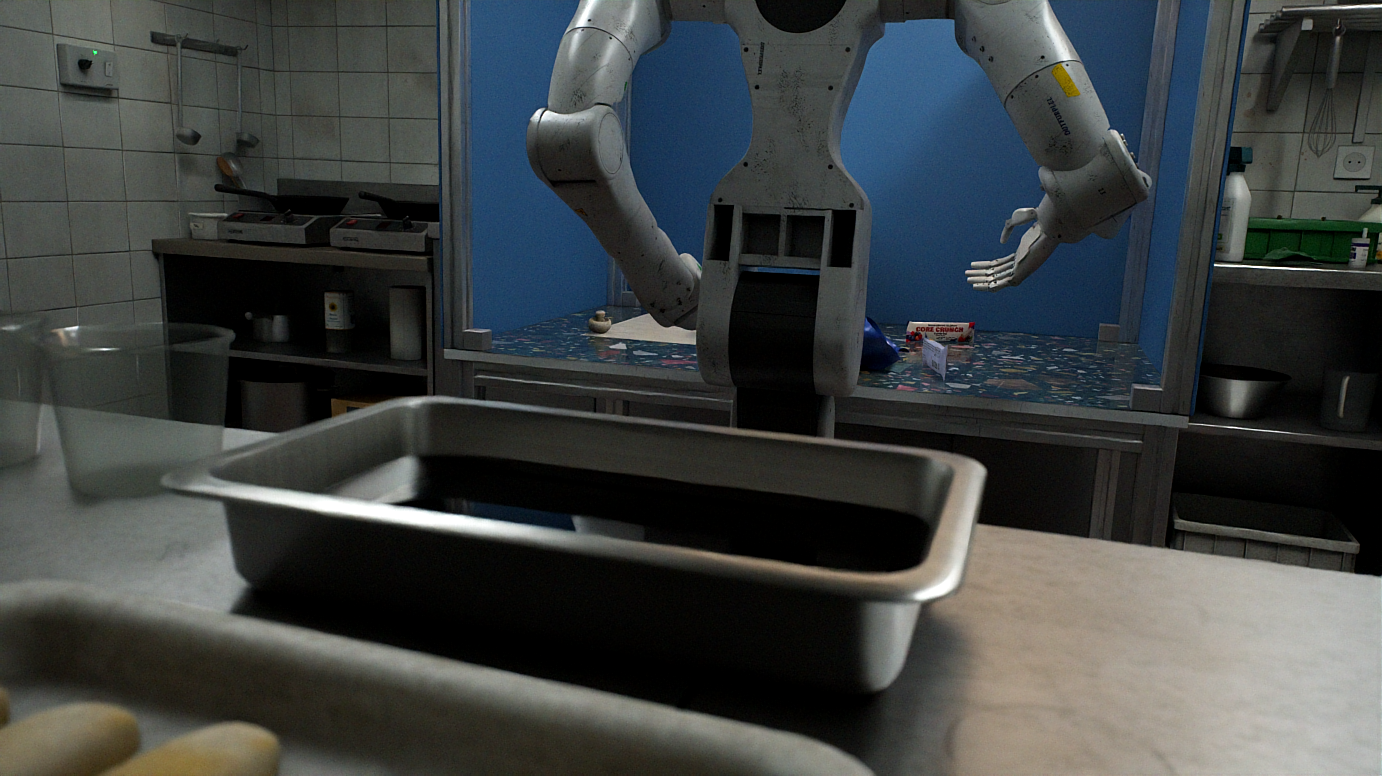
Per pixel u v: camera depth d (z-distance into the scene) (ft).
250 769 0.784
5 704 0.888
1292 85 9.242
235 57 11.875
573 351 6.418
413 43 11.833
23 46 9.485
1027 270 5.306
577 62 4.050
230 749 0.786
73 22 9.930
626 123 8.536
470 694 0.837
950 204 7.981
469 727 0.828
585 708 0.812
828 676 0.973
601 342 6.810
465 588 1.080
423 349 10.934
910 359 6.574
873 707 0.982
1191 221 5.018
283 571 1.153
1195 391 5.141
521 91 7.036
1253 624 1.211
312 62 12.282
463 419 1.557
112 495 1.527
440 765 0.828
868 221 4.454
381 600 1.120
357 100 12.182
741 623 0.987
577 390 6.186
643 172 8.673
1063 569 1.363
